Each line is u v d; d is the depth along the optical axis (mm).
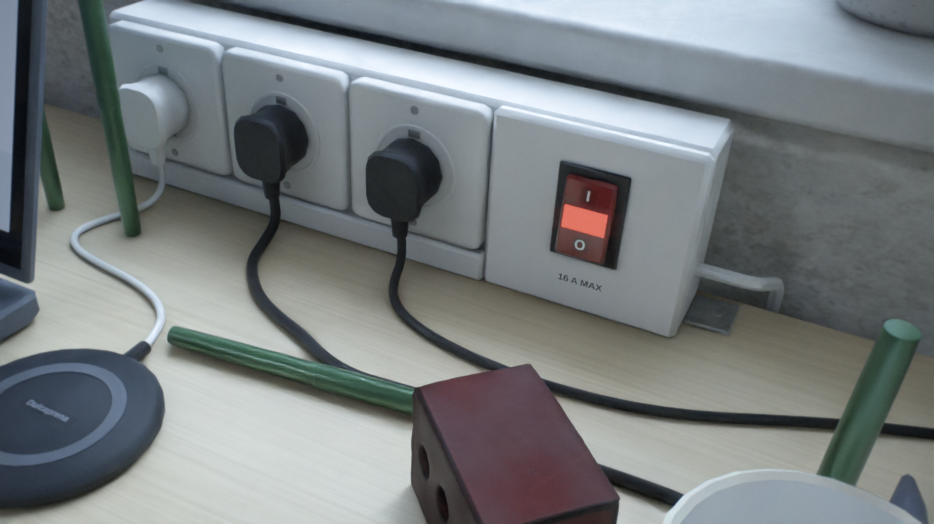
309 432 383
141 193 554
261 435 380
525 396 332
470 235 474
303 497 352
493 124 438
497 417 322
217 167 534
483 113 436
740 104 432
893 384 232
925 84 398
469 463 302
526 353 437
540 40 462
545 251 457
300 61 480
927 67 418
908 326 229
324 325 448
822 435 397
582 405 406
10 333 424
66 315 445
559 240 438
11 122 407
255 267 480
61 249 495
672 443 388
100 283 470
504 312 465
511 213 455
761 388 423
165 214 533
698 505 231
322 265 495
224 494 352
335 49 490
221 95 507
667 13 472
